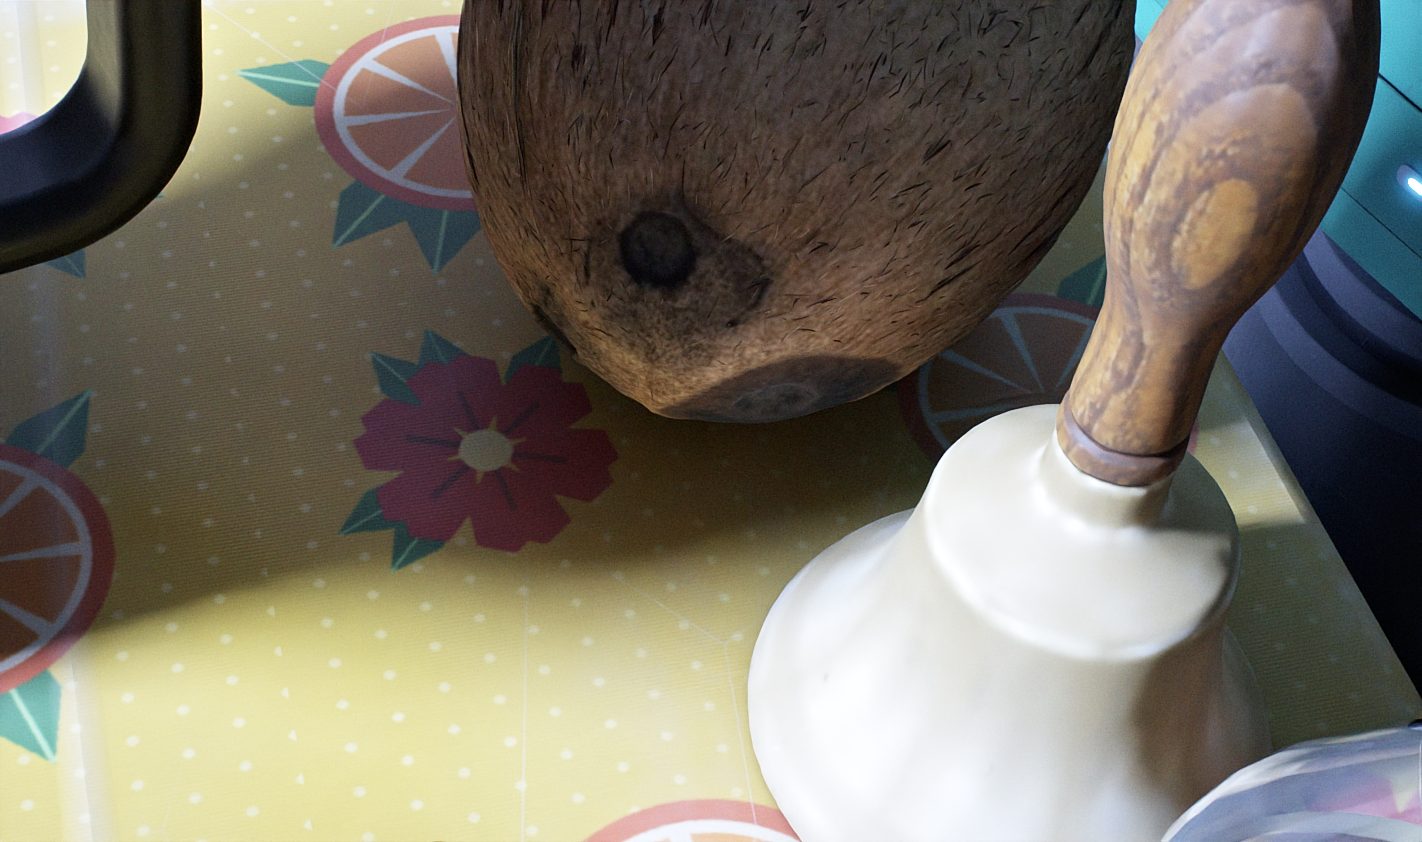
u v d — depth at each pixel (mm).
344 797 312
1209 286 235
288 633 330
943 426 368
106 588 333
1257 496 363
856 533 342
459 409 362
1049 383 377
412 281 381
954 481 289
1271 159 218
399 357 369
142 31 303
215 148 399
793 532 350
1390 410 767
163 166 322
